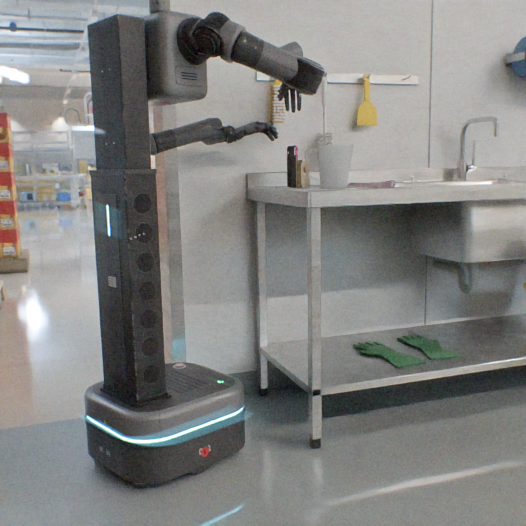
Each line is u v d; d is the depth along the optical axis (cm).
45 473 201.8
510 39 285.8
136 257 184.1
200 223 250.9
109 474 200.2
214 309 258.4
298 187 226.1
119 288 188.5
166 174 243.2
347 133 266.1
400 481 191.8
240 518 173.5
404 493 184.8
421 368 229.2
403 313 289.1
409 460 205.3
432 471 197.6
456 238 237.7
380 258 280.7
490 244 236.7
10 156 603.9
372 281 281.1
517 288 308.9
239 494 186.2
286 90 224.1
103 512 178.0
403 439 221.0
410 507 177.2
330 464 203.7
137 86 179.7
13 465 207.8
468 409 246.7
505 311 308.6
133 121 180.1
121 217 182.7
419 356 243.5
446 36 274.7
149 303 188.9
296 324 271.8
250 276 261.4
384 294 284.2
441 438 221.2
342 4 256.7
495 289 304.5
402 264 285.0
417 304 290.9
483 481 190.7
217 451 199.9
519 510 174.4
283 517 173.5
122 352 192.3
